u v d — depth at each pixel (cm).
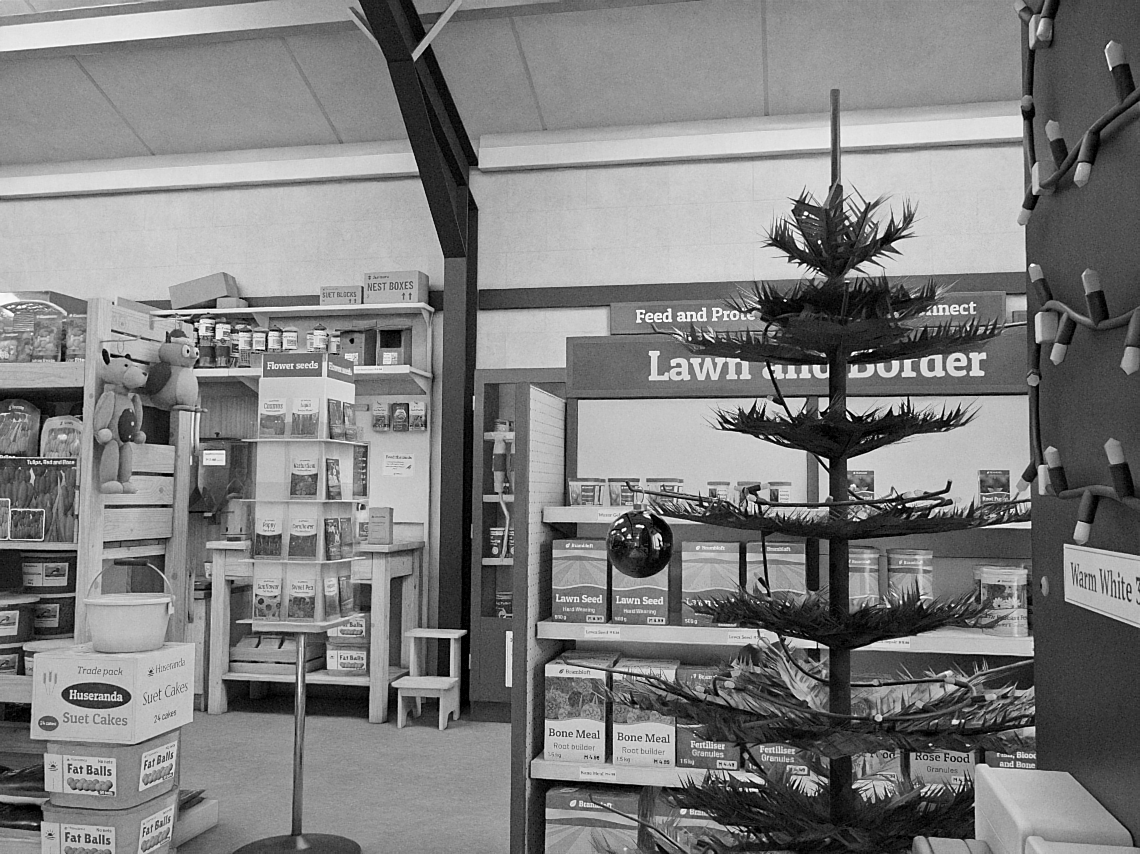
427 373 566.2
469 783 407.3
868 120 535.7
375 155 586.4
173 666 275.0
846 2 476.2
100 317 294.6
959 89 519.3
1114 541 34.5
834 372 82.7
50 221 634.7
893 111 533.5
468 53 523.9
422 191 587.3
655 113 552.4
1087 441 37.5
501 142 575.0
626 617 250.1
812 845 78.8
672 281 555.2
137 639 267.8
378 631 516.8
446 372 555.1
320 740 476.7
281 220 603.6
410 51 491.9
